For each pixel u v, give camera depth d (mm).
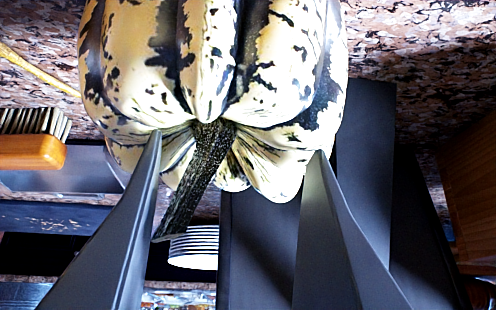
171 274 2443
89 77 118
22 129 335
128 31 101
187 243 689
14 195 596
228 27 96
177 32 98
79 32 130
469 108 323
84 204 629
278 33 100
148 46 98
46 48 265
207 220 714
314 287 117
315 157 123
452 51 257
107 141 144
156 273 2430
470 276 556
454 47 253
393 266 308
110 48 104
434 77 284
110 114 117
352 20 233
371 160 278
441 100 313
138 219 92
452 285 305
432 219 343
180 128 137
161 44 98
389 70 278
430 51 257
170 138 139
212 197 579
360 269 97
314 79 109
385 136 283
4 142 321
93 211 639
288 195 156
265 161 147
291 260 296
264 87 99
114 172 433
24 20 240
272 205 326
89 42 122
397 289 95
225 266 281
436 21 232
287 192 154
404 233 331
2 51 257
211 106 99
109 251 85
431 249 325
